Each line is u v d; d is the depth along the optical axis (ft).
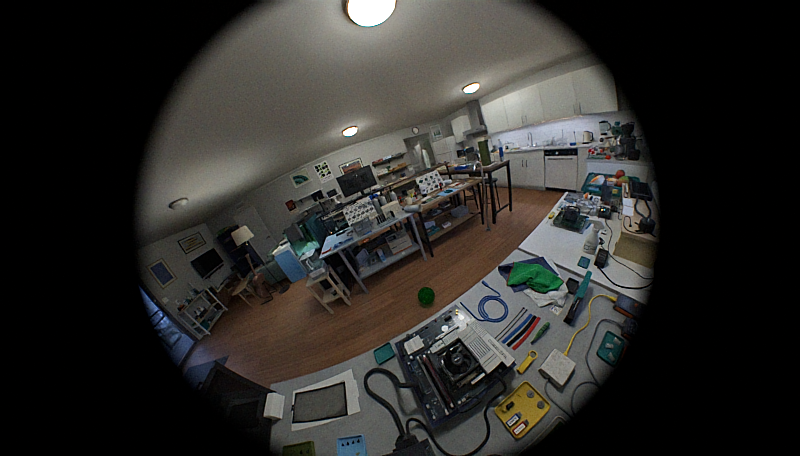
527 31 1.968
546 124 6.280
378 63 3.365
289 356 3.599
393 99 6.466
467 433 0.512
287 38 1.430
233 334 4.876
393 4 1.313
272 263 7.869
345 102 5.141
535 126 7.010
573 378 0.464
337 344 3.831
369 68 3.490
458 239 6.779
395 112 8.521
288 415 0.782
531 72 4.919
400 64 3.698
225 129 2.699
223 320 6.206
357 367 1.315
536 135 7.271
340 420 0.779
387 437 0.614
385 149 13.941
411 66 3.952
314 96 3.843
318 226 6.265
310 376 1.260
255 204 10.872
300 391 1.069
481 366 0.812
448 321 1.359
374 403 0.920
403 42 2.658
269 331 4.848
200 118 1.708
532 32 1.952
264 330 4.945
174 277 4.594
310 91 3.490
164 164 1.655
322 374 1.278
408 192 7.702
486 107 8.731
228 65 1.191
